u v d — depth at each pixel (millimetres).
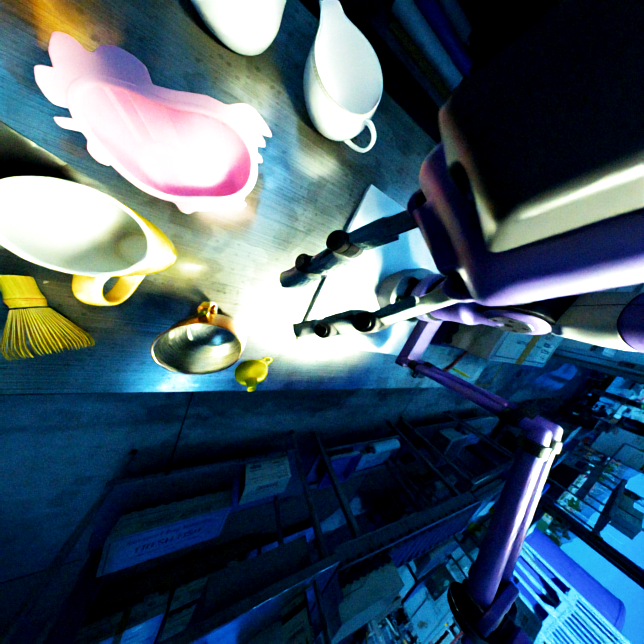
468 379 719
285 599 746
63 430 952
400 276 336
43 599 1228
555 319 184
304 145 255
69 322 210
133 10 169
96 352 242
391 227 73
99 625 1251
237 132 182
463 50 853
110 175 196
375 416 2043
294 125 243
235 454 1450
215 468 1146
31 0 150
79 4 158
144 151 193
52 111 170
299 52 221
